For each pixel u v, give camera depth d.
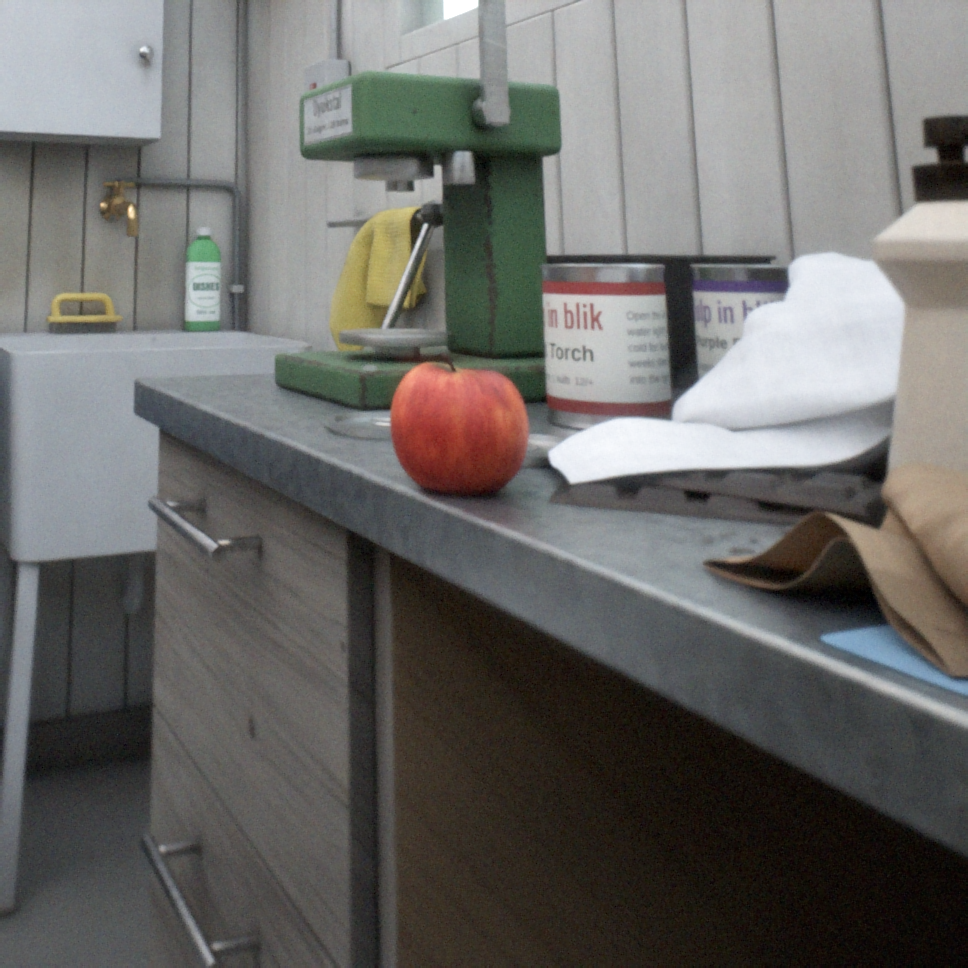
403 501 0.527
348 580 0.635
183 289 2.386
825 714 0.300
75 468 1.767
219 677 0.821
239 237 2.433
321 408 0.813
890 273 0.450
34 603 1.732
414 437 0.510
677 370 0.949
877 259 0.455
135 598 1.959
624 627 0.377
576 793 0.644
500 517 0.468
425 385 0.517
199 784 0.847
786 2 1.063
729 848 0.677
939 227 0.433
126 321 2.327
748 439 0.575
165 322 2.358
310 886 0.651
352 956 0.599
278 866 0.696
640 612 0.370
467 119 0.892
